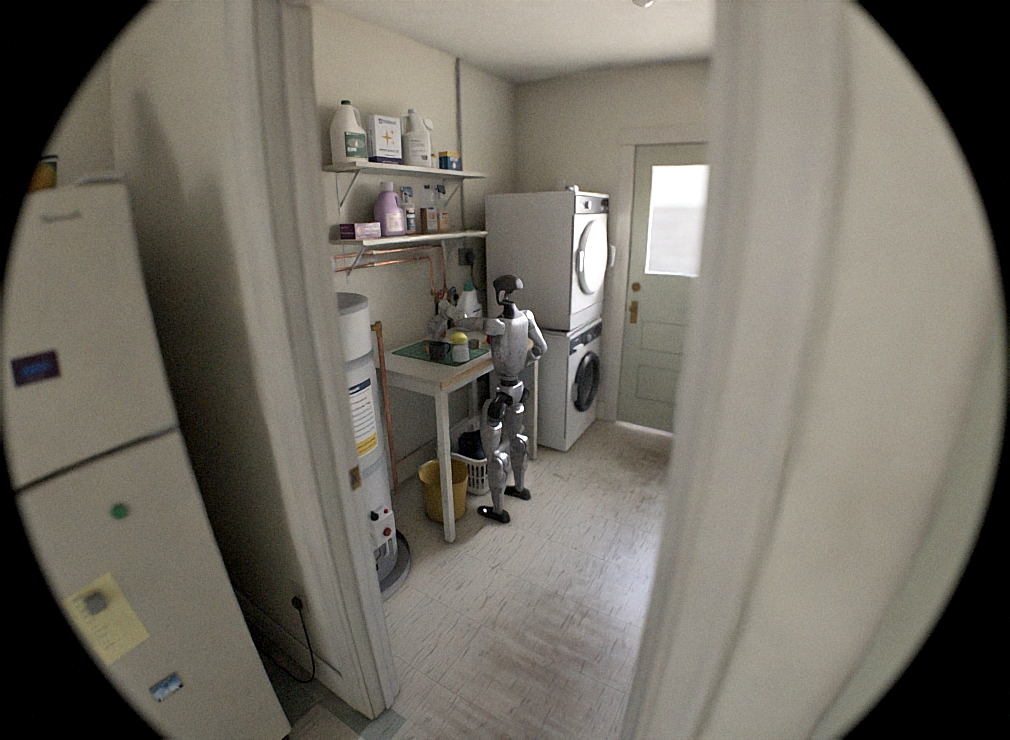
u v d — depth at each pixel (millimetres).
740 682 595
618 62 2606
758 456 486
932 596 337
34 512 626
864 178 372
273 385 997
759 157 406
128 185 1227
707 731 653
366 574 1243
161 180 1088
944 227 344
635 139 2804
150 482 824
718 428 505
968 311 350
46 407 644
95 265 687
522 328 2141
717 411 502
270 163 818
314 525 1107
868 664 441
